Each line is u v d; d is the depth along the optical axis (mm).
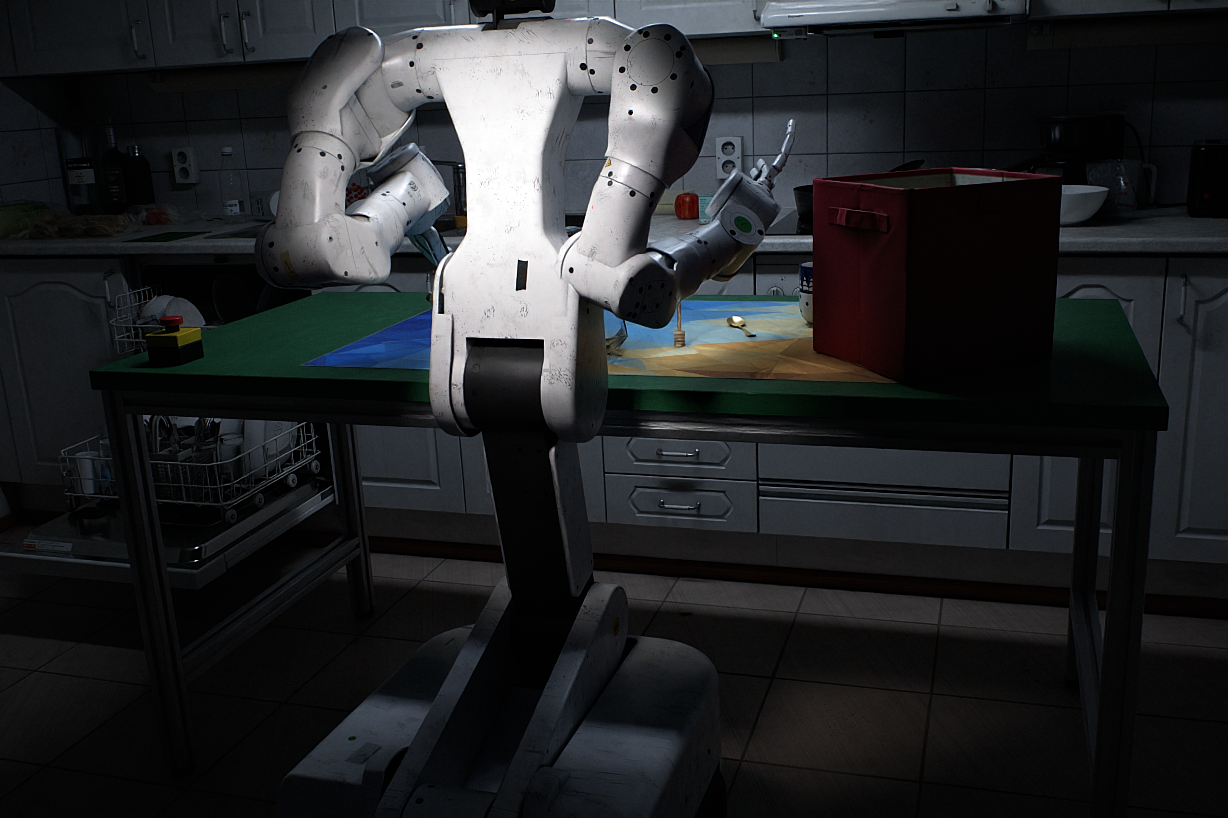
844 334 1888
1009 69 3089
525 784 1556
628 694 1796
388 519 3394
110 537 2926
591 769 1603
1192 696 2443
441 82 1625
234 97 3765
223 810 2206
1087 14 2716
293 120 1615
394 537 3404
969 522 2833
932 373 1757
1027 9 2601
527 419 1660
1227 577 2760
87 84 3909
